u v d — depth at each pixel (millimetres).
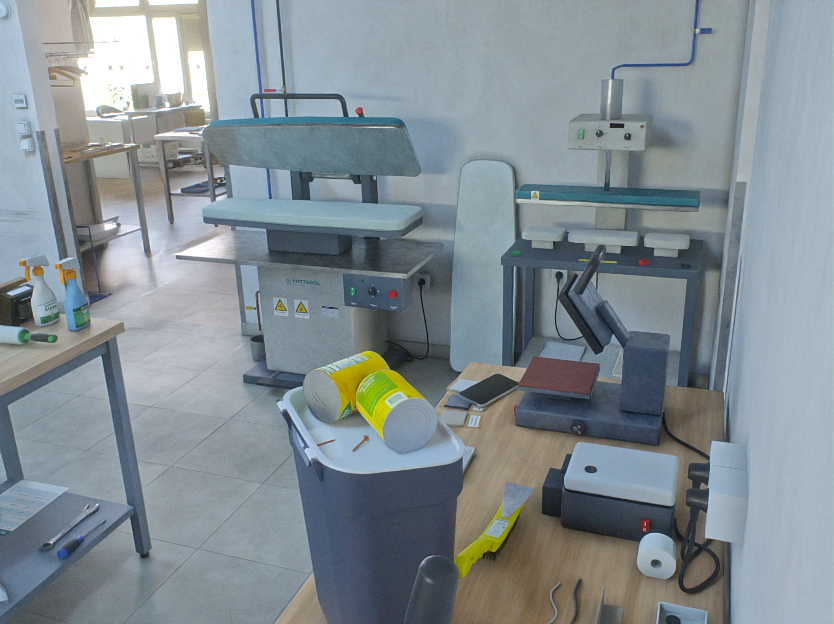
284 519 2988
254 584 2641
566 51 3662
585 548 1345
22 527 2605
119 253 6689
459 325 4155
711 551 1302
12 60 4748
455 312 4146
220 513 3036
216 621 2480
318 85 4134
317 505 1013
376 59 3982
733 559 1251
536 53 3710
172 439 3599
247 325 4790
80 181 6602
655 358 1651
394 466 937
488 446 1679
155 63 11424
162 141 7425
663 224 3769
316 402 1081
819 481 549
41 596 2611
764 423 970
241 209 3888
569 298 1655
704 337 3880
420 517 980
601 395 1794
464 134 3955
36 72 4788
